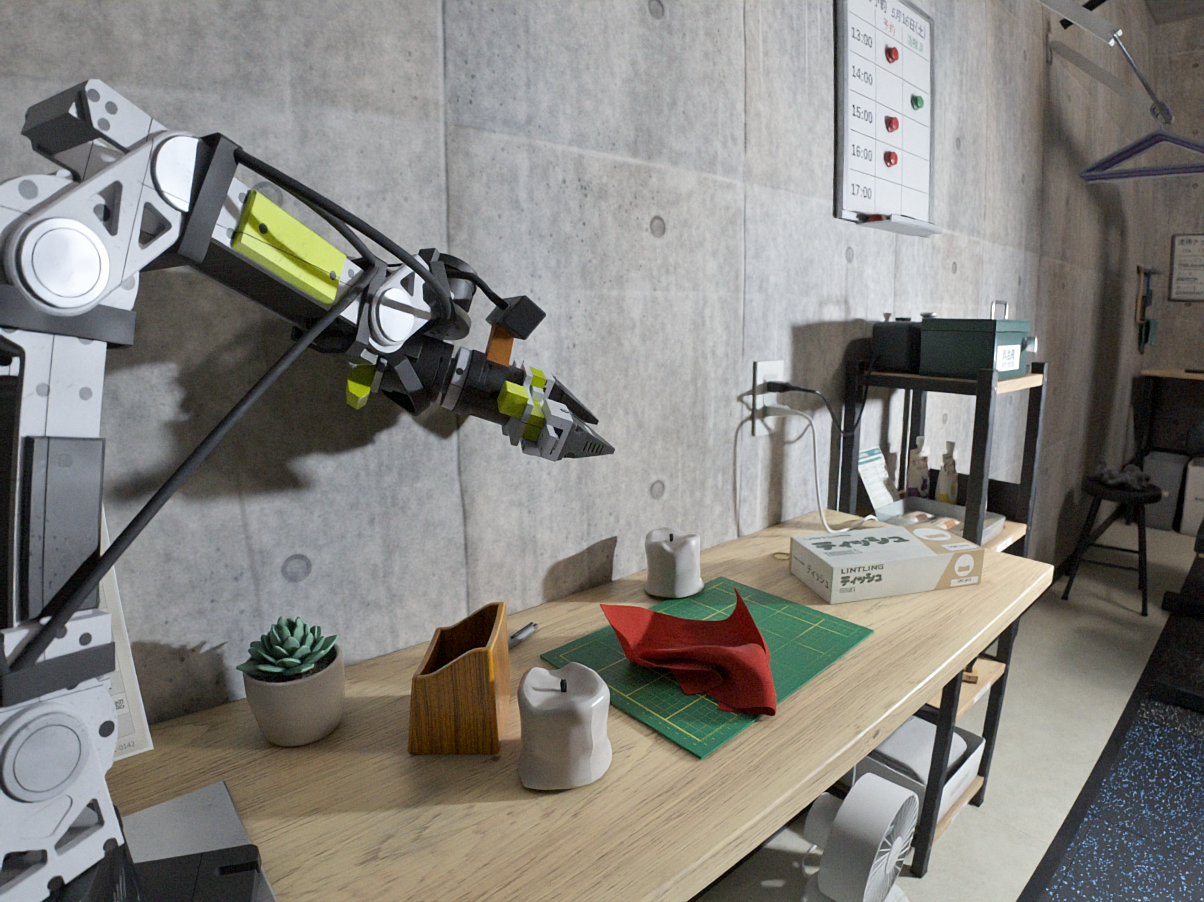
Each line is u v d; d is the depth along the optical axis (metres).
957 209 1.373
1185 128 2.832
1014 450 1.827
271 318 0.545
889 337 1.099
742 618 0.692
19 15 0.389
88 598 0.274
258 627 0.571
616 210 0.769
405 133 0.595
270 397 0.554
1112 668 1.753
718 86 0.850
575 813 0.434
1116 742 1.420
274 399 0.556
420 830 0.415
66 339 0.264
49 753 0.250
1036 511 2.075
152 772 0.455
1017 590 0.775
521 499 0.740
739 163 0.896
